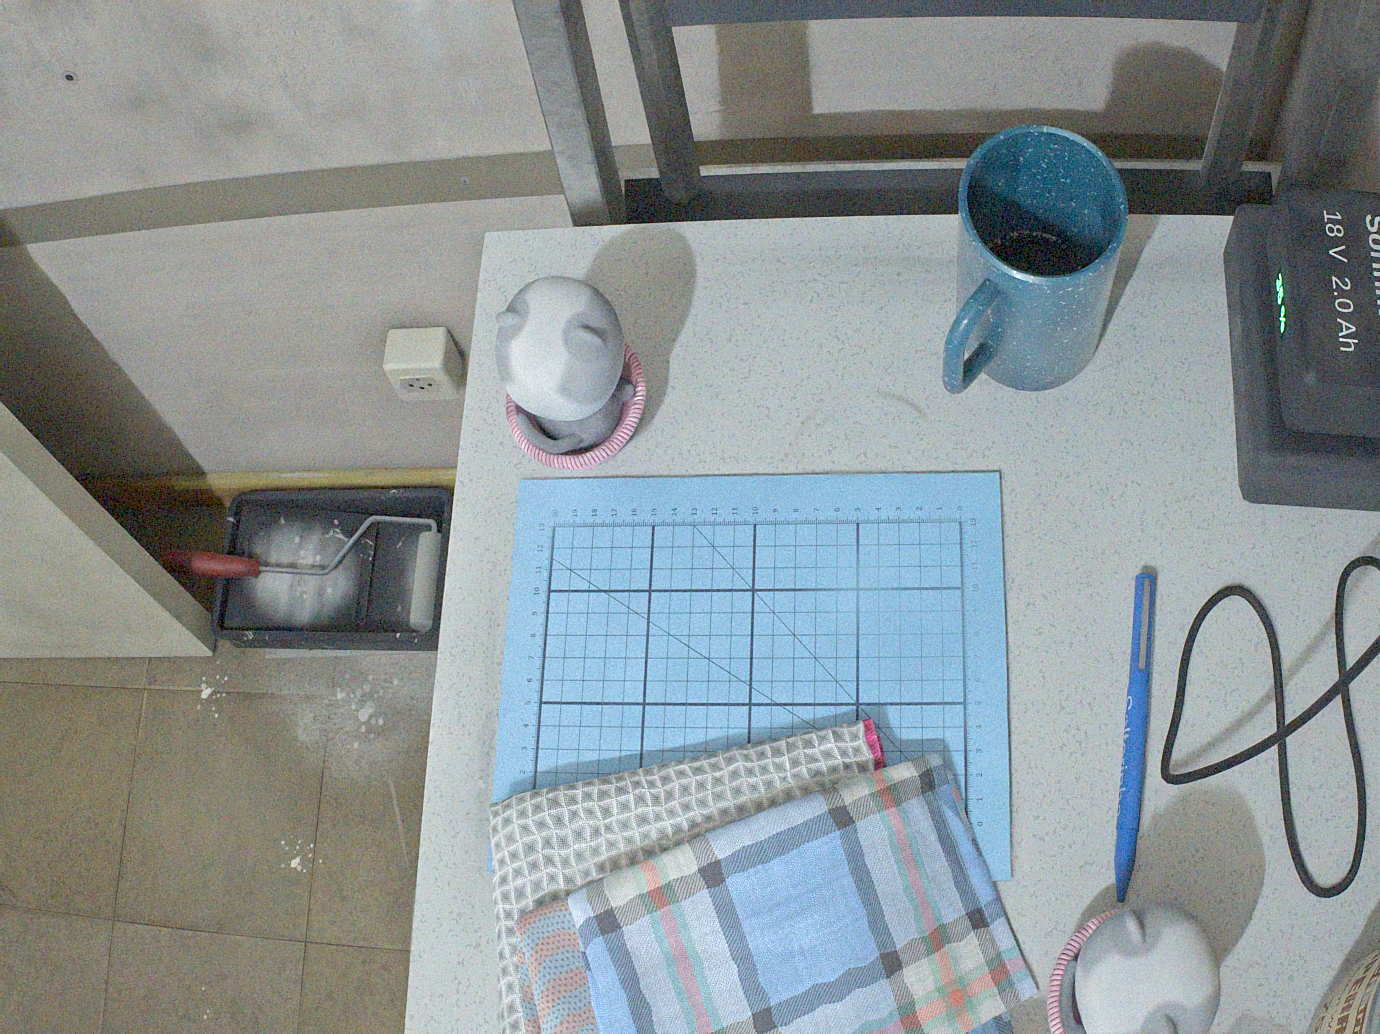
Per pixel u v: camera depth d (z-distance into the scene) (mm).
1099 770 615
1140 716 612
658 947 571
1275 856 587
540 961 577
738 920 572
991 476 671
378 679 1557
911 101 1016
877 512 673
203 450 1568
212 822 1521
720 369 718
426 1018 617
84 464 1616
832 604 659
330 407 1468
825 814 582
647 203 836
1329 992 550
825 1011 559
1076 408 682
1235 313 660
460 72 1016
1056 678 634
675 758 643
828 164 823
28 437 1208
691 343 726
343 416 1483
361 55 1001
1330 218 592
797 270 733
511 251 763
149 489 1637
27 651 1602
